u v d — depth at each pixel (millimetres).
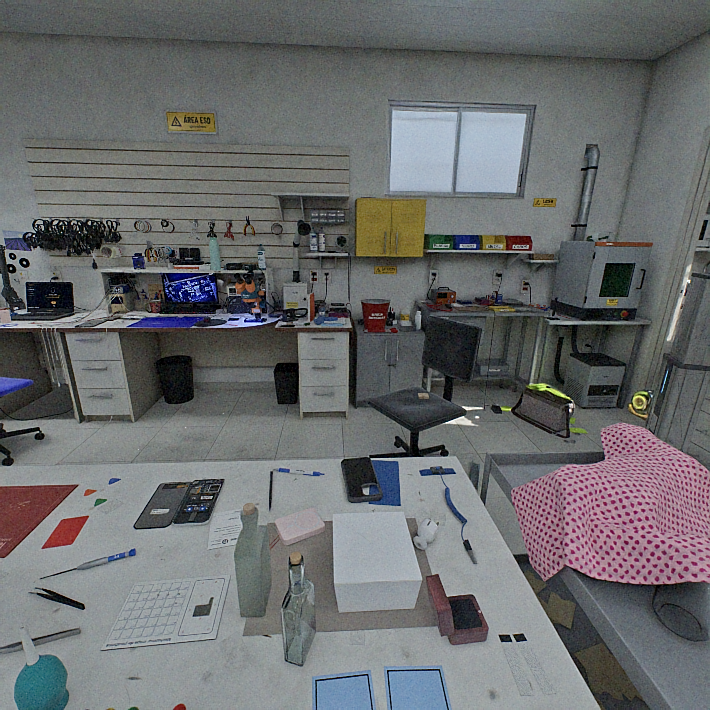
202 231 3129
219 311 3077
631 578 598
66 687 511
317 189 3085
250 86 2859
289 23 2520
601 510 687
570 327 3597
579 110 3042
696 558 545
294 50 2807
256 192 3065
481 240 3109
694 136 2640
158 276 3212
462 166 3160
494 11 2358
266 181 3056
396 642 573
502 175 3200
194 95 2855
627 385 3198
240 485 929
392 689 513
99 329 2643
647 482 702
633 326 3183
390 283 3369
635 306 2955
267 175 3032
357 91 2910
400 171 3171
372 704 496
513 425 2944
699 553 552
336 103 2926
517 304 3266
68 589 651
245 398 3367
